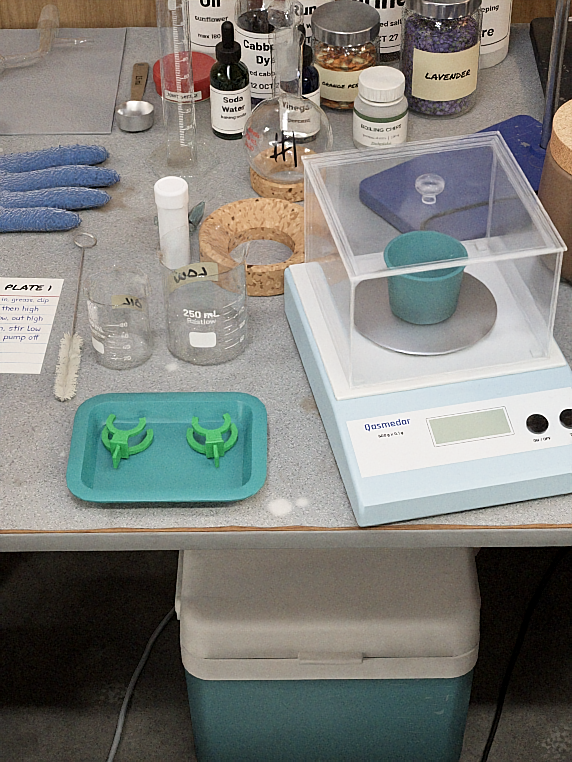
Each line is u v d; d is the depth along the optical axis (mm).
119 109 1581
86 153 1515
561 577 2111
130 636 2042
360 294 1272
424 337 1230
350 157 1537
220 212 1419
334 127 1578
